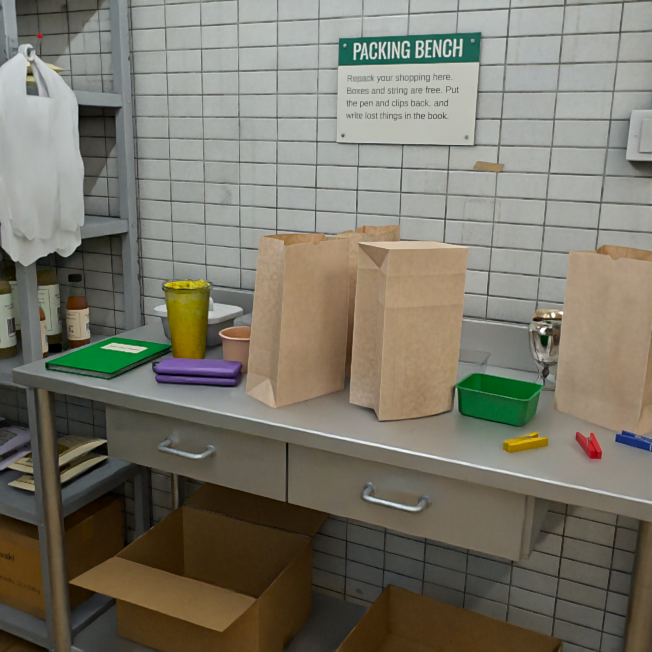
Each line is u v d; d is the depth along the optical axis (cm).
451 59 143.4
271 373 126.9
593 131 135.6
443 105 146.0
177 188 179.1
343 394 132.1
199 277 182.0
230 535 176.8
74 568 189.6
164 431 132.2
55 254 201.6
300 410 123.9
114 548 203.2
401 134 151.1
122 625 161.9
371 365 121.5
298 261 121.5
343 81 154.1
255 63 162.6
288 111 161.7
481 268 150.4
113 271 193.8
